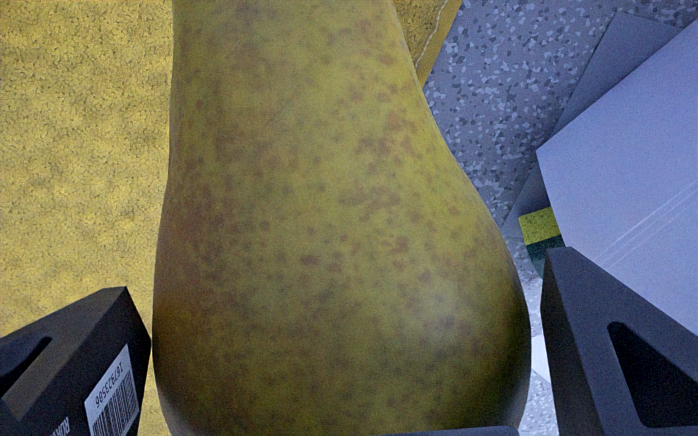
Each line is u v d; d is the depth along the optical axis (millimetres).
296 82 116
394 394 113
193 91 122
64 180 333
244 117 117
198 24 121
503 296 122
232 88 118
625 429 101
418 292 114
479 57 341
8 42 294
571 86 360
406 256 115
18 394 97
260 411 115
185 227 122
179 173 125
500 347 120
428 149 124
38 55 299
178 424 127
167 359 126
